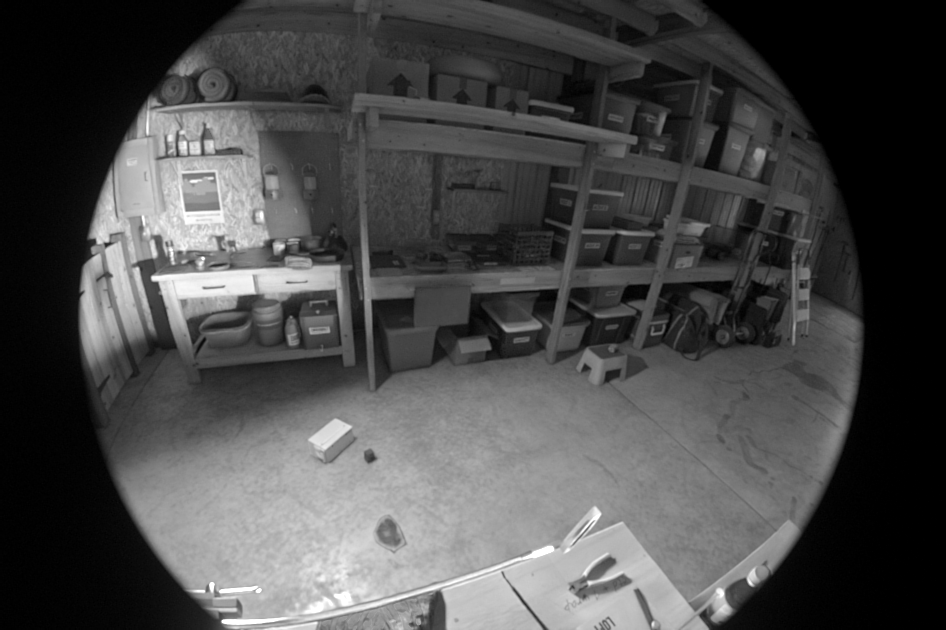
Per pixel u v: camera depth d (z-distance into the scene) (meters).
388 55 2.383
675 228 2.854
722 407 2.582
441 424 2.215
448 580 0.464
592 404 2.531
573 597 0.552
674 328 3.431
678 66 2.669
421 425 2.192
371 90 1.857
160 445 1.765
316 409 2.236
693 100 2.617
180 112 1.994
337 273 2.388
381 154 2.680
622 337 3.445
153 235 2.296
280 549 1.372
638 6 1.915
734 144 2.856
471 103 2.049
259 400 2.251
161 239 2.332
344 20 2.176
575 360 3.107
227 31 1.914
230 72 2.058
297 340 2.509
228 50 1.984
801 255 3.848
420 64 1.852
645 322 3.261
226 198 2.403
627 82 3.125
